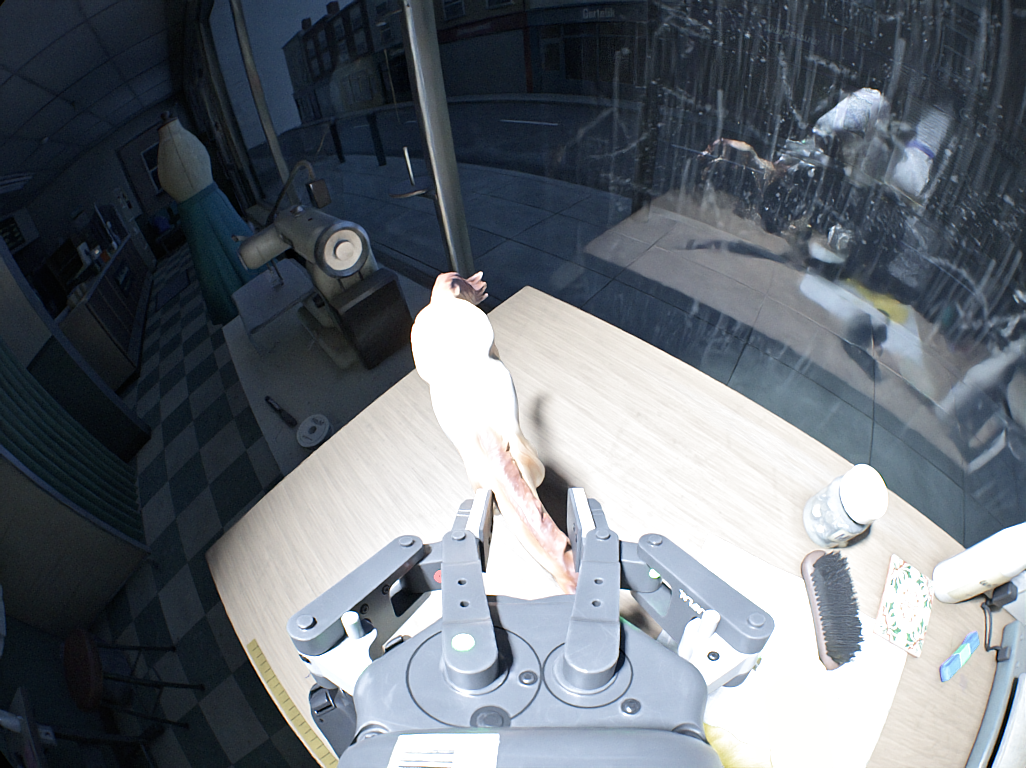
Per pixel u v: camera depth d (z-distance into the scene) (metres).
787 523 0.303
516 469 0.161
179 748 0.424
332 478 0.384
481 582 0.088
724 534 0.310
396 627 0.096
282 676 0.226
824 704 0.161
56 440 0.622
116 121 1.986
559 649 0.070
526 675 0.062
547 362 0.482
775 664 0.210
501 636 0.075
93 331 1.445
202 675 0.713
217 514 1.219
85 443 0.837
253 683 0.753
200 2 0.753
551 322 0.535
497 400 0.191
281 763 0.552
